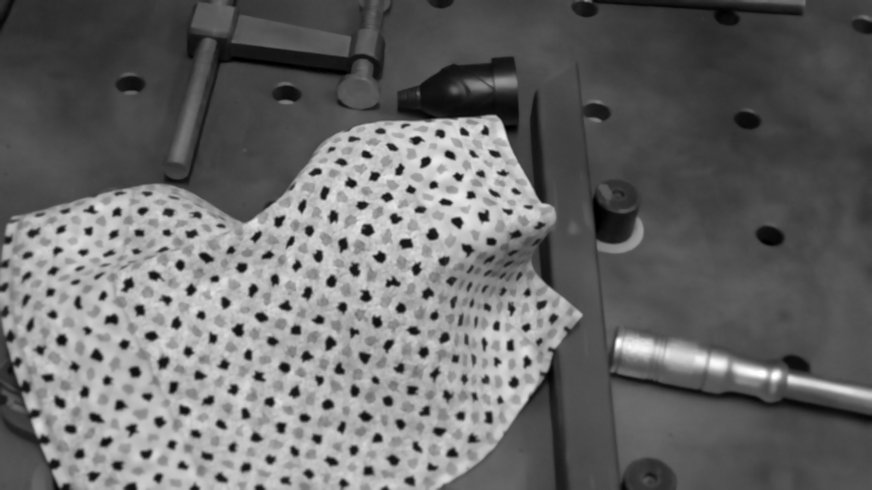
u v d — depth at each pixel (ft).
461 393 3.086
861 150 3.733
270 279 3.055
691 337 3.319
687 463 3.101
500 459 3.079
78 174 3.500
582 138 3.556
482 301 3.167
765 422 3.181
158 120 3.631
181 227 3.194
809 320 3.370
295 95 3.756
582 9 4.047
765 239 3.583
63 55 3.749
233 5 3.913
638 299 3.379
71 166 3.514
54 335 3.012
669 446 3.126
